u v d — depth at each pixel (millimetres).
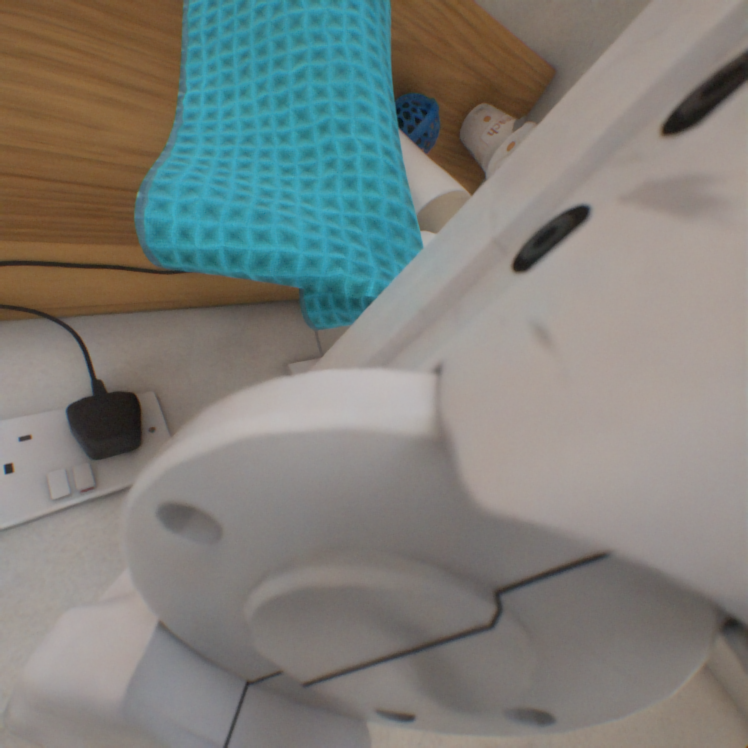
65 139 250
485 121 394
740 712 425
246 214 127
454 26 324
